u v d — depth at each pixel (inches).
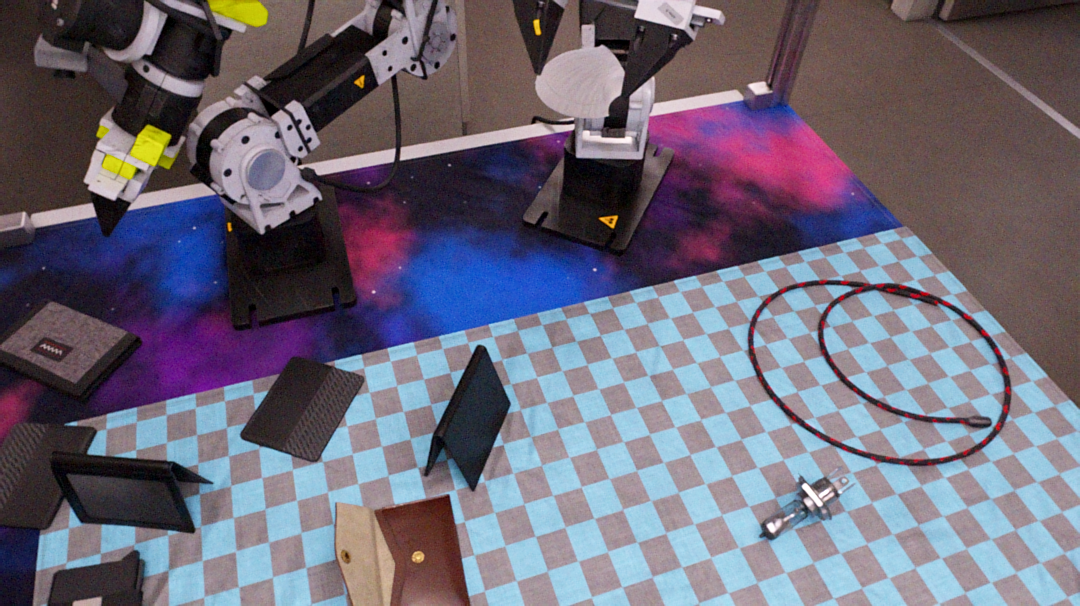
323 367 28.91
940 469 26.92
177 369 28.99
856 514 25.67
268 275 31.87
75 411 27.58
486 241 34.22
